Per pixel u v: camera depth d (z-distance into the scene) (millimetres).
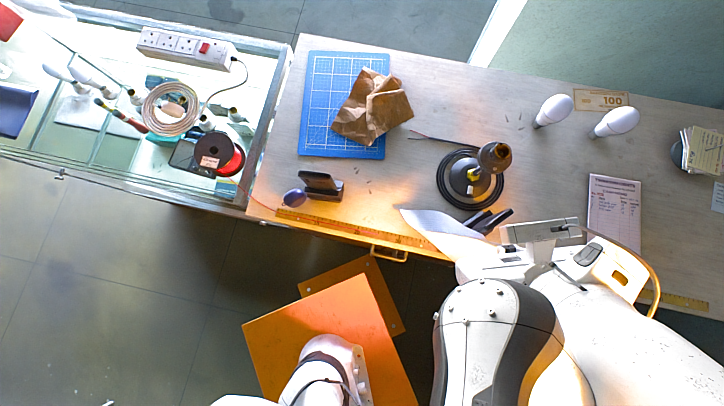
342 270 1500
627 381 201
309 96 712
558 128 689
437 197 661
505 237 358
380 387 661
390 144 687
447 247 571
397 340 1442
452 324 221
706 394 172
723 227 638
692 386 178
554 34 860
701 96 965
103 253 1548
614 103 699
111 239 1562
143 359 1443
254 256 1533
